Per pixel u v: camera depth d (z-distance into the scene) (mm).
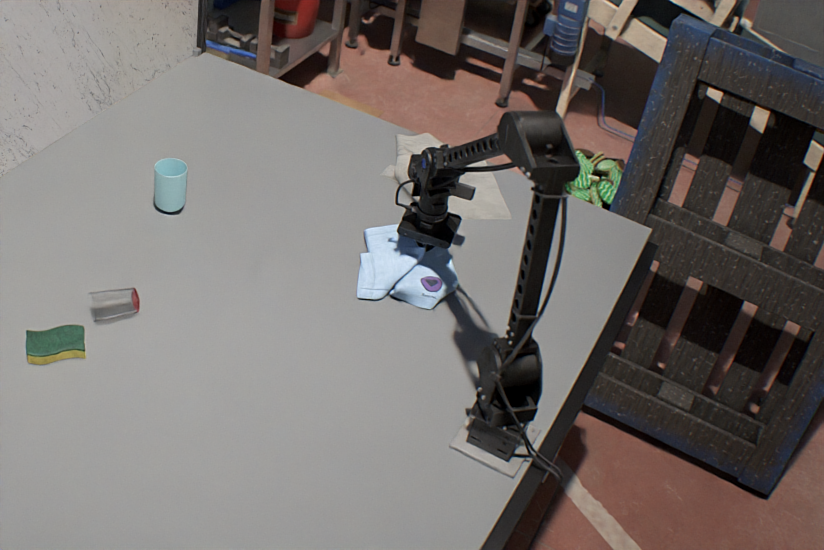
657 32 3961
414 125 4238
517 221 2197
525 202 2257
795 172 2461
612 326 1926
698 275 2578
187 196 2234
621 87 4609
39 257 2048
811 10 4034
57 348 1806
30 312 1915
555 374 1813
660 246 2626
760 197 2541
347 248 2103
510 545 2537
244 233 2134
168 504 1564
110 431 1684
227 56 4147
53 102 2333
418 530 1529
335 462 1642
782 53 2381
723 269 2529
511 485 1601
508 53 4252
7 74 2159
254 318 1923
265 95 2599
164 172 2185
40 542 1494
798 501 2611
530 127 1471
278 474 1619
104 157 2347
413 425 1710
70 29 2280
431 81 4555
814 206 2450
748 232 2588
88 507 1553
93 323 1898
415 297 1956
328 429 1701
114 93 2525
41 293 1960
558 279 2037
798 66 2283
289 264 2056
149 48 2578
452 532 1525
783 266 2528
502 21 5120
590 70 4416
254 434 1689
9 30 2108
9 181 2258
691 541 2520
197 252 2078
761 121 3637
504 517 1551
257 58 3983
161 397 1752
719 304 2694
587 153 4089
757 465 2598
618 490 2679
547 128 1474
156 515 1546
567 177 1437
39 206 2187
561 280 2035
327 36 4383
